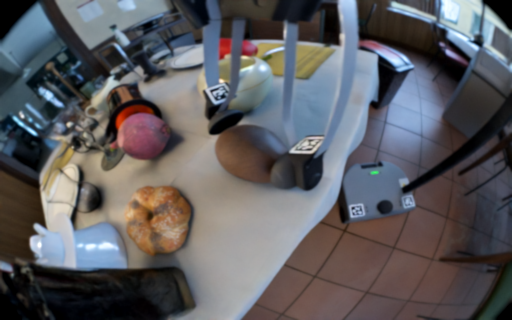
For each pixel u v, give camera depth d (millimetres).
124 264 154
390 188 687
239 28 75
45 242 79
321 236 792
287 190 176
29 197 754
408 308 441
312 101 232
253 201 176
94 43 775
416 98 1110
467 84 546
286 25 54
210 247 159
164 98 314
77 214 213
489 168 656
